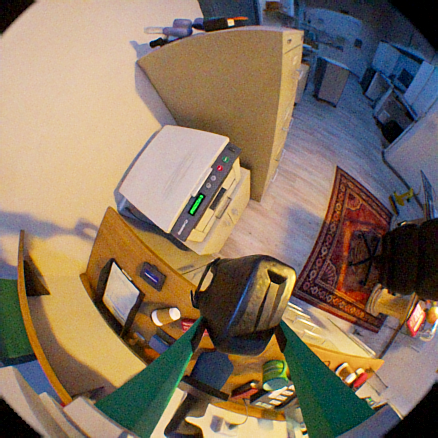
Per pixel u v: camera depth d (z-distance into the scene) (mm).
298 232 1173
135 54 244
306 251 1111
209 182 501
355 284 827
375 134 982
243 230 1313
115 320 460
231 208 835
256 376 271
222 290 91
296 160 1321
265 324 62
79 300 412
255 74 240
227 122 538
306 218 1177
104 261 557
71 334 215
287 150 1372
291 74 257
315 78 1073
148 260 490
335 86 918
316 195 1190
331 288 927
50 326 152
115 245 553
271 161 688
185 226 490
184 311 414
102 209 613
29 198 198
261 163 710
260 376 267
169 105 573
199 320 81
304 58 675
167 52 227
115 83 295
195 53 222
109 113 377
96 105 299
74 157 345
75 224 472
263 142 540
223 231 967
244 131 541
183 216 490
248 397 227
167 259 604
